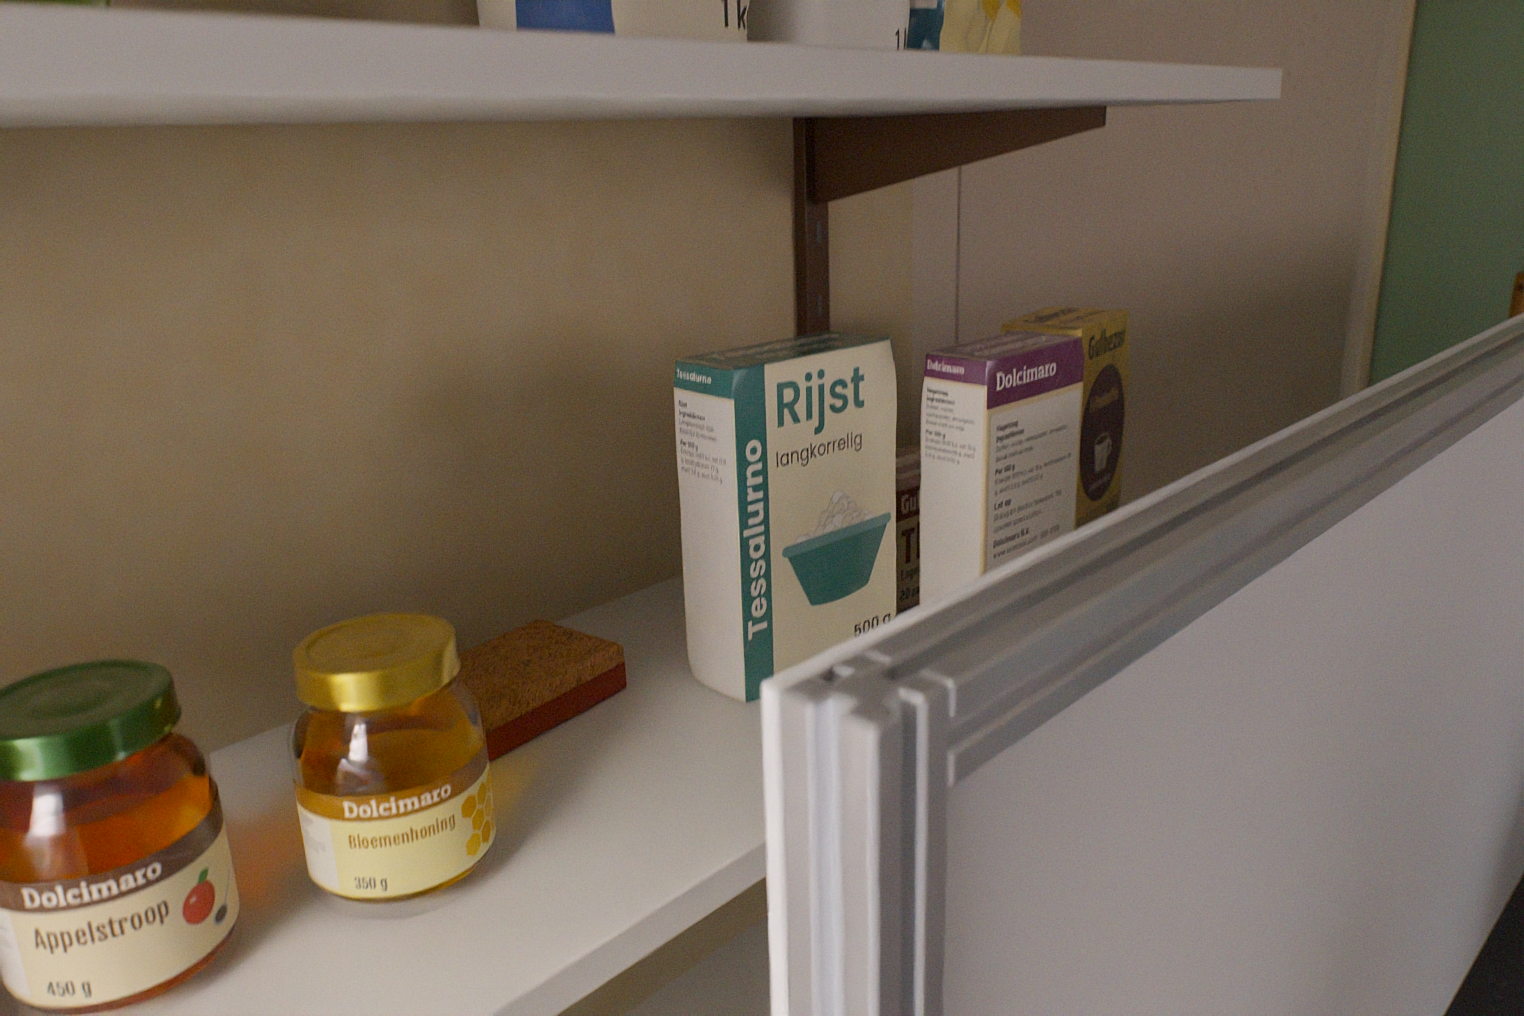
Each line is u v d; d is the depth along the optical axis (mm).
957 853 361
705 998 817
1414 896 862
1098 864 440
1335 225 1569
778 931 305
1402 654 706
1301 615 556
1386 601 659
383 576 620
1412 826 814
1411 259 1714
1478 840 1010
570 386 686
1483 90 1605
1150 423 1266
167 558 537
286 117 438
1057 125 663
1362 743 678
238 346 543
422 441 622
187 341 526
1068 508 673
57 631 509
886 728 266
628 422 724
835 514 599
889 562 636
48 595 503
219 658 563
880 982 285
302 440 574
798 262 806
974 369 597
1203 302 1308
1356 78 1525
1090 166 1074
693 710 582
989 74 489
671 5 441
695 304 747
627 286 705
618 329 705
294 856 471
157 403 521
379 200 580
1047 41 985
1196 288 1288
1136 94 582
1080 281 1100
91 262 492
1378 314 1762
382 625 447
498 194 629
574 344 683
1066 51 1009
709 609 586
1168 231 1213
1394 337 1755
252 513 562
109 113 347
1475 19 1592
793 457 570
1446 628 776
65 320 489
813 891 292
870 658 298
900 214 883
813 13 523
